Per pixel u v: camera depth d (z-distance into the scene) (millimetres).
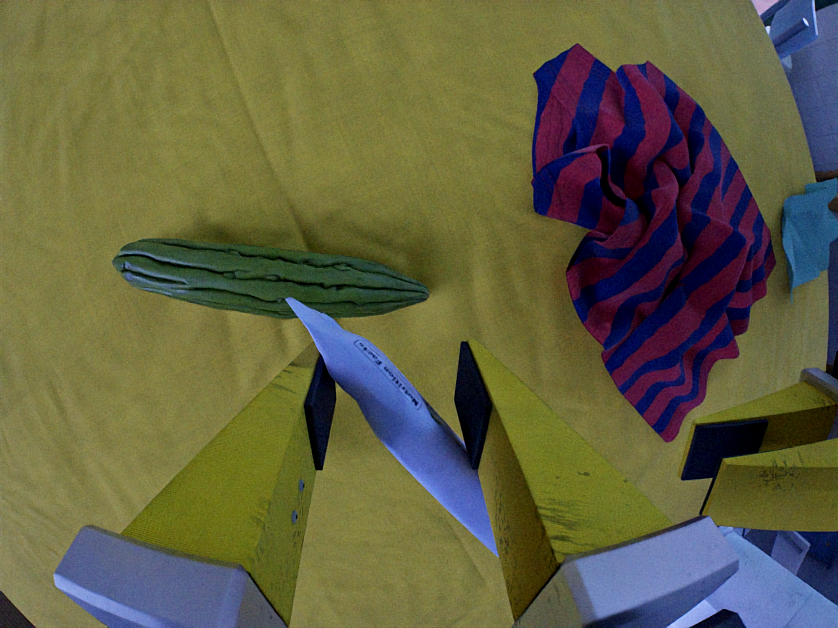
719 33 223
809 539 1016
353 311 177
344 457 216
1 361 164
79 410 182
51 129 152
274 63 177
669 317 215
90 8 140
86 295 175
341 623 239
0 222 152
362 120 191
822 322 314
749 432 81
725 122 234
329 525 222
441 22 188
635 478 264
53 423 179
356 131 191
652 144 189
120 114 163
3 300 160
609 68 206
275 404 73
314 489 216
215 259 155
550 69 200
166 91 167
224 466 54
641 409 249
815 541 960
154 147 172
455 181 204
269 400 74
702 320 216
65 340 175
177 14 158
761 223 253
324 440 89
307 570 225
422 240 206
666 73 217
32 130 148
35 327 169
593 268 223
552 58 202
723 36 224
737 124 237
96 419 185
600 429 246
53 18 133
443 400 221
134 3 149
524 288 219
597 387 240
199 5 160
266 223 191
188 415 197
